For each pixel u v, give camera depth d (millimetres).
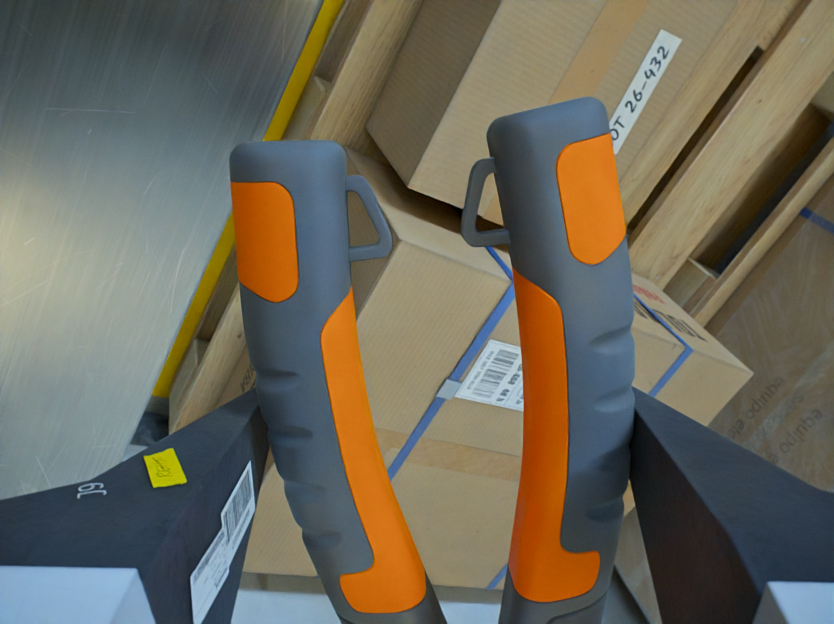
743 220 1469
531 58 745
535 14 717
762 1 1037
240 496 111
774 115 1172
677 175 1202
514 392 931
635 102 815
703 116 1128
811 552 77
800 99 1169
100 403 314
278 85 256
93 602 71
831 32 1108
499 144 103
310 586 1161
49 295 276
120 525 84
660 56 789
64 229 263
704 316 1426
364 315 779
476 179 108
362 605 122
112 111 244
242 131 262
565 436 112
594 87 787
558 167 100
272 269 106
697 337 1089
